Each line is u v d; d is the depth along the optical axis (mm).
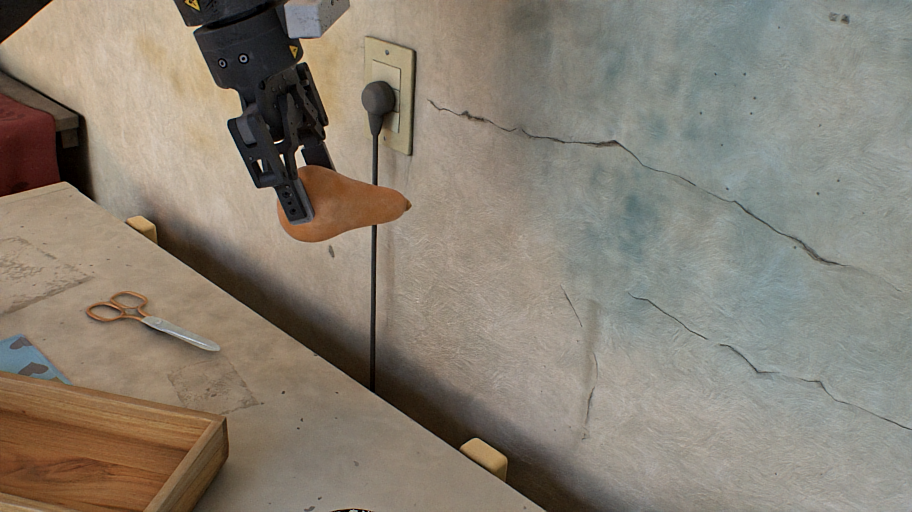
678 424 802
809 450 713
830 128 621
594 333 841
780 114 644
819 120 625
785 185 658
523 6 780
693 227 726
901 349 634
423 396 1073
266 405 894
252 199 1216
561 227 829
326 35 990
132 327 1008
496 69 826
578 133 781
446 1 844
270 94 667
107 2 1342
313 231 715
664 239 750
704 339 753
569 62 764
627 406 840
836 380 678
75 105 1548
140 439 816
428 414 1077
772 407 726
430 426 1082
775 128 650
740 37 647
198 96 1234
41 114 1489
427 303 1010
